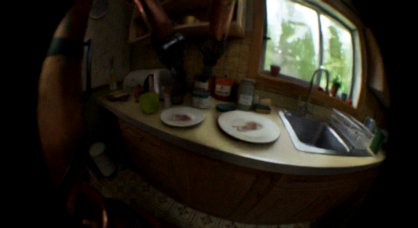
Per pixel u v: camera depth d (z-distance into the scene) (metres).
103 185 0.600
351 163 0.154
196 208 0.628
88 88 0.095
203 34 0.701
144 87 0.730
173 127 0.372
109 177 0.739
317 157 0.245
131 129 0.508
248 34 0.656
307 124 0.586
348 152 0.216
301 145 0.312
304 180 0.277
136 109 0.474
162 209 0.666
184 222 0.594
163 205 0.709
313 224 0.334
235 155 0.280
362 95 0.343
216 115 0.505
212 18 0.267
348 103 0.498
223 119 0.438
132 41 0.706
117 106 0.479
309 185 0.274
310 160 0.239
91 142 0.709
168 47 0.235
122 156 0.908
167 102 0.515
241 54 0.729
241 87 0.558
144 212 0.317
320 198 0.269
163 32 0.216
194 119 0.433
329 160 0.217
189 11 0.689
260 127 0.419
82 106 0.090
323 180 0.245
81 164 0.059
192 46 0.819
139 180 0.886
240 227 0.573
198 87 0.735
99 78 0.742
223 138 0.344
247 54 0.715
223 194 0.435
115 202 0.203
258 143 0.329
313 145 0.582
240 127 0.408
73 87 0.054
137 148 0.560
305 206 0.325
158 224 0.282
